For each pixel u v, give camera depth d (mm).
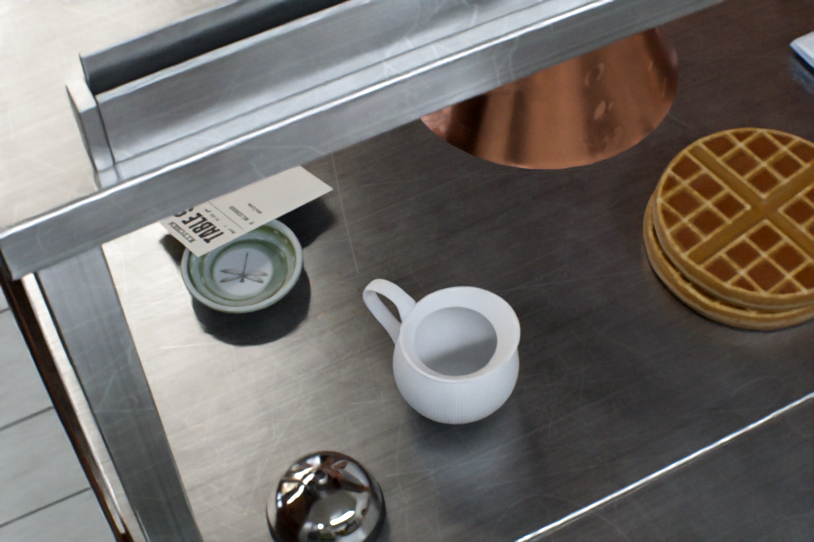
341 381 1081
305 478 976
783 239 1097
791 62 1266
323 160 1214
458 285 1131
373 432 1053
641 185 1185
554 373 1078
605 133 810
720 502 1007
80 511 709
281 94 571
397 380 1028
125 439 686
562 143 806
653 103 825
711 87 1250
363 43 571
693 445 1036
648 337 1094
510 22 596
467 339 1078
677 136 1216
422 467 1034
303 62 563
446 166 1205
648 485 1018
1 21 609
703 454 1035
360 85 577
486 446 1043
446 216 1173
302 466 987
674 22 1301
